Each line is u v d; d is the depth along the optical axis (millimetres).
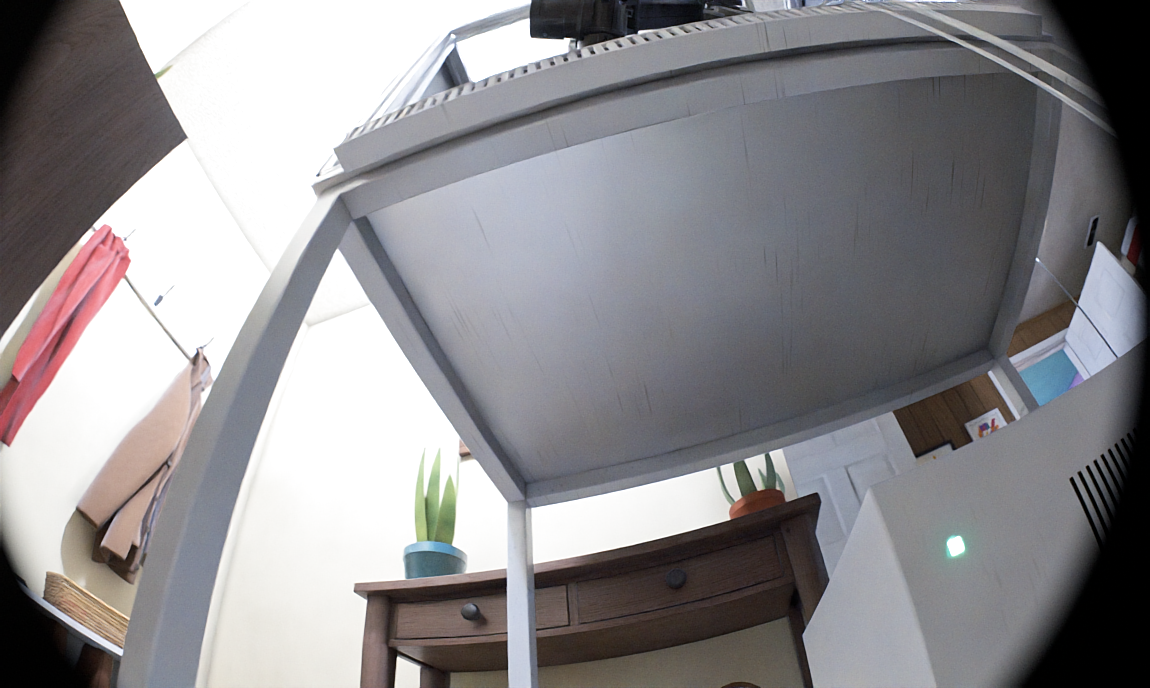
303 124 1829
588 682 964
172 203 1676
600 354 662
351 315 2409
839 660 343
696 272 588
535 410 724
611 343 651
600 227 547
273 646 1213
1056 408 233
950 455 253
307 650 1186
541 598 859
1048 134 418
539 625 820
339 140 1892
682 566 822
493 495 1430
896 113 457
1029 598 165
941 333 677
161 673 149
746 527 801
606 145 489
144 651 151
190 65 1578
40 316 926
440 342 637
